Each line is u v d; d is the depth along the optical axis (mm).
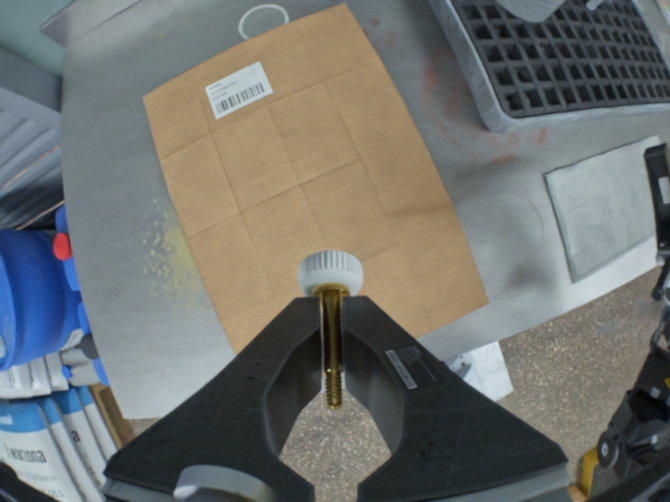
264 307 378
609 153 358
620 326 1211
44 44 359
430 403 68
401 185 369
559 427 1233
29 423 760
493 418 61
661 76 306
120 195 387
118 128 386
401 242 370
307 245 374
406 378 76
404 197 369
